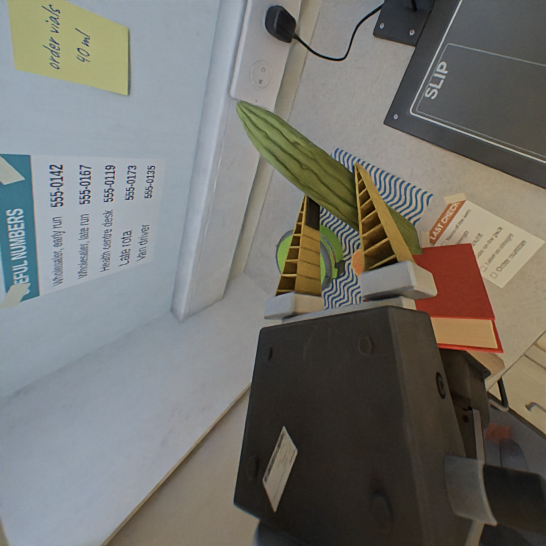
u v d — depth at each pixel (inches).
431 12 13.70
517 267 13.78
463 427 10.76
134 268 14.92
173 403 14.44
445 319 8.43
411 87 14.79
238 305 22.34
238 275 25.69
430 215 15.78
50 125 9.06
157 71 11.07
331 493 2.57
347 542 2.29
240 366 17.71
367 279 3.85
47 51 8.17
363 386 2.87
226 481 13.38
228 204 16.77
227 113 13.29
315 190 5.98
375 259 4.63
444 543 2.07
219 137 13.60
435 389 3.16
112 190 11.83
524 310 13.95
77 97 9.31
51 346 12.97
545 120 11.94
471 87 13.25
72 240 11.42
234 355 18.24
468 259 12.45
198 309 19.73
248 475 3.23
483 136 13.31
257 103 14.27
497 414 27.27
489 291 14.71
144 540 10.89
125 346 16.09
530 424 26.35
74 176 10.35
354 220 6.12
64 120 9.31
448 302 9.07
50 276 11.37
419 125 14.88
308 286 5.37
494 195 13.86
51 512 9.93
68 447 11.55
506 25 12.15
